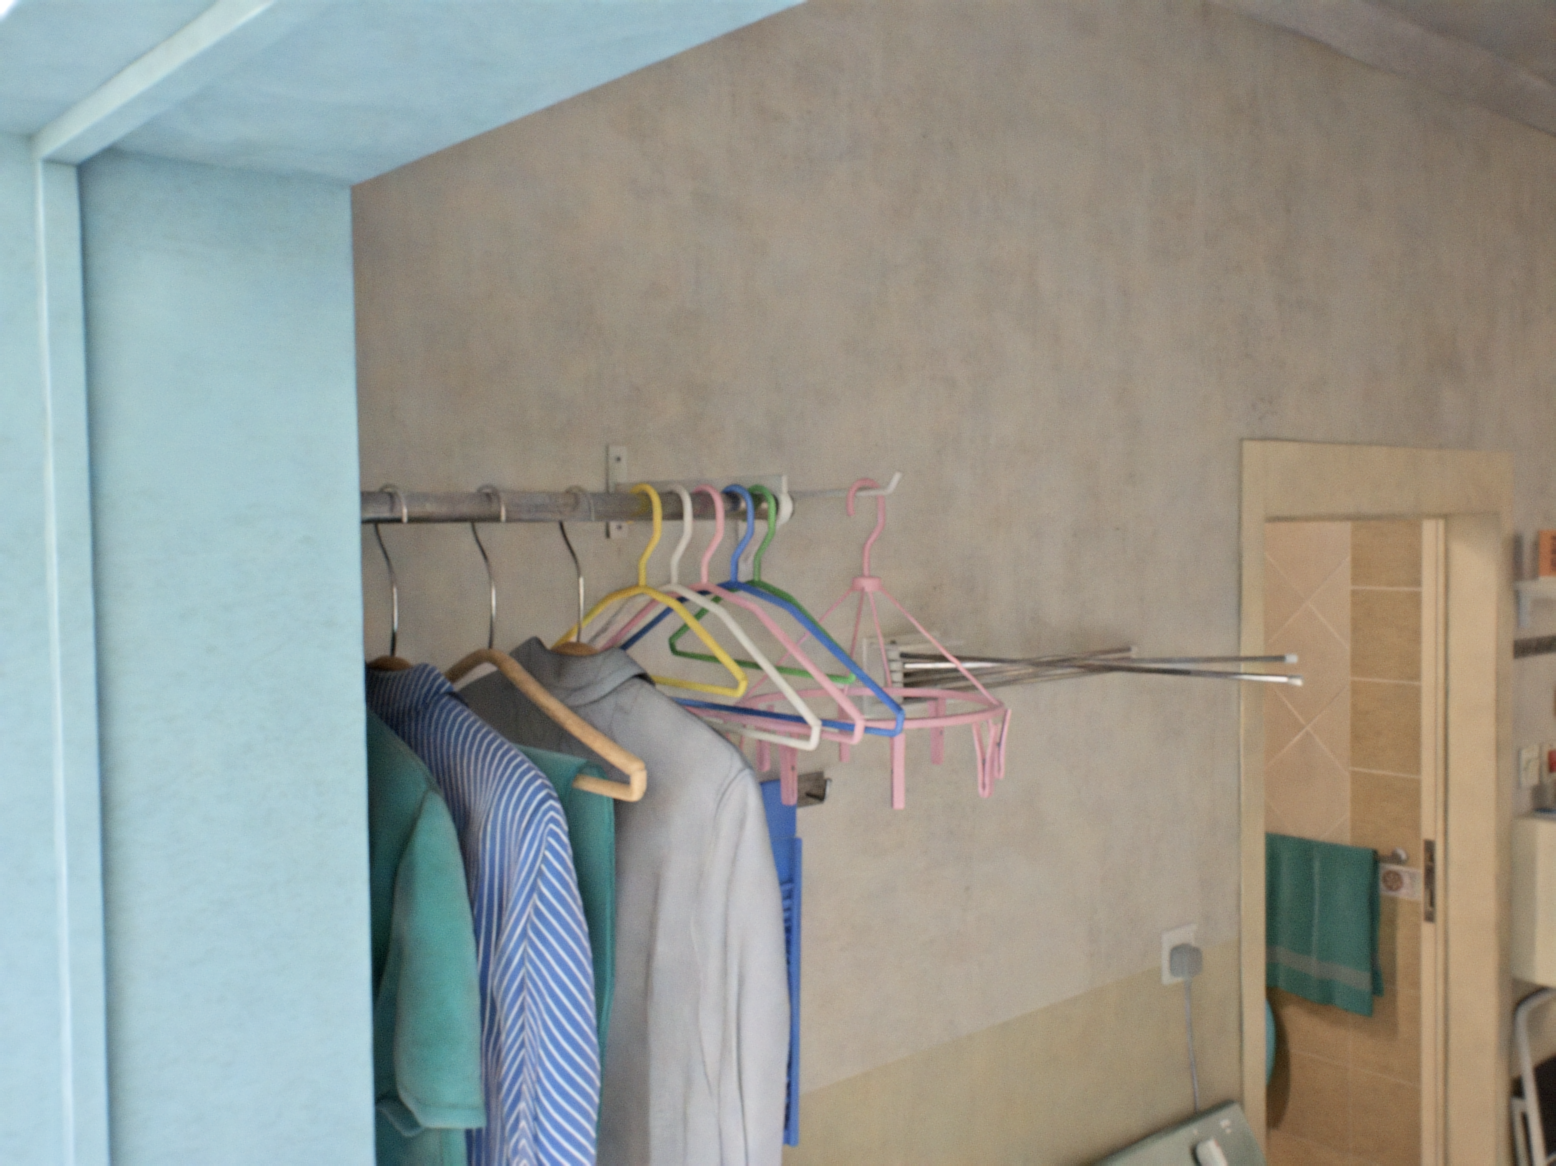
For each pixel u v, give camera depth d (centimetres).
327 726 75.1
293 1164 74.5
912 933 190.1
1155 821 225.7
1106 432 215.2
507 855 98.4
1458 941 312.5
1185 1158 219.5
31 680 65.9
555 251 151.9
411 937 89.5
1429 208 280.4
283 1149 74.1
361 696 76.3
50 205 64.9
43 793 66.3
